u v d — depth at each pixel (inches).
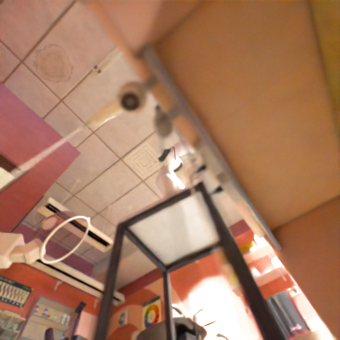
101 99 101.10
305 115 23.65
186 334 52.29
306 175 28.54
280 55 19.95
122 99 16.05
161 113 19.65
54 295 127.44
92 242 108.78
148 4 7.03
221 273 119.33
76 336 85.94
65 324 118.35
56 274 119.85
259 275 95.88
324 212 30.92
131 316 138.67
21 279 117.27
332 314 22.48
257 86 21.30
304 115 23.64
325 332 75.46
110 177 125.73
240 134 24.04
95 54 90.97
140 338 56.52
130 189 132.62
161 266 33.69
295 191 29.95
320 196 31.09
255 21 18.24
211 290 115.69
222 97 21.50
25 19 82.09
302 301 86.38
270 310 5.50
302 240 30.03
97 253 161.96
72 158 104.64
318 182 29.50
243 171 26.97
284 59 20.19
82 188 128.07
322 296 24.10
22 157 76.92
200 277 126.36
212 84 20.70
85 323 125.36
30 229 139.88
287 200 30.77
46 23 83.45
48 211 95.96
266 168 27.12
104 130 109.75
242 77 20.66
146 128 111.35
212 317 104.54
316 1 17.20
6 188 63.57
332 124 24.68
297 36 19.24
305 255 28.36
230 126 23.36
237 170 26.77
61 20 83.47
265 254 109.86
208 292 115.27
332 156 27.27
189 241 32.61
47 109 100.96
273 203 30.78
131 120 107.93
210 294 114.37
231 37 18.69
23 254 41.71
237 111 22.50
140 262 151.47
